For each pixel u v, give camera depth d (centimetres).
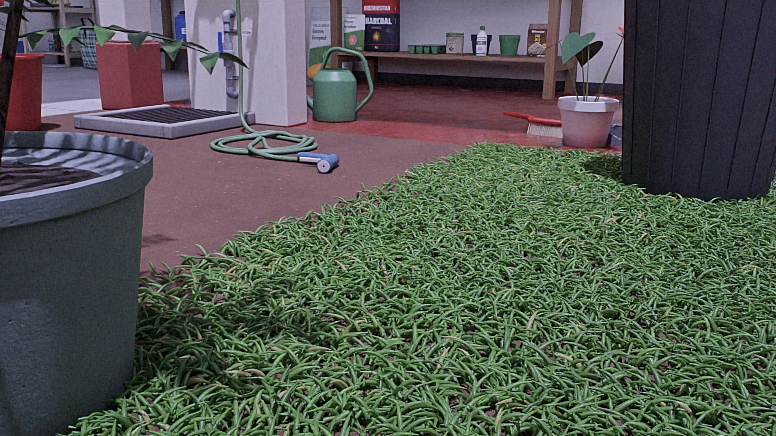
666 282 106.4
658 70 155.4
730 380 78.6
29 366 61.2
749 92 148.8
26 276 58.3
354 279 106.3
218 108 285.9
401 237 128.1
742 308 97.2
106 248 65.2
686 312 97.8
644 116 161.3
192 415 67.7
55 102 344.4
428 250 120.5
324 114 286.6
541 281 105.7
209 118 257.0
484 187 169.8
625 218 140.9
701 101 151.2
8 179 75.6
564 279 106.2
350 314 95.1
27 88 245.4
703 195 157.5
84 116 258.4
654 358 82.7
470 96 399.5
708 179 156.1
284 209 152.4
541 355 81.2
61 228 59.6
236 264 114.1
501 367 80.5
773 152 157.4
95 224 62.9
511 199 156.4
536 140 248.7
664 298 99.6
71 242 60.8
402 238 126.9
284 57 264.7
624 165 172.9
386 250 119.6
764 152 155.3
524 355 86.3
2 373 59.7
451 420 68.0
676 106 154.3
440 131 266.8
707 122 152.1
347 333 88.8
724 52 146.5
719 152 153.6
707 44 147.2
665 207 148.6
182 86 438.0
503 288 103.9
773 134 154.9
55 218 58.1
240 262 114.4
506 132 266.4
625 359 83.5
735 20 144.1
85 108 322.4
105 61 310.5
